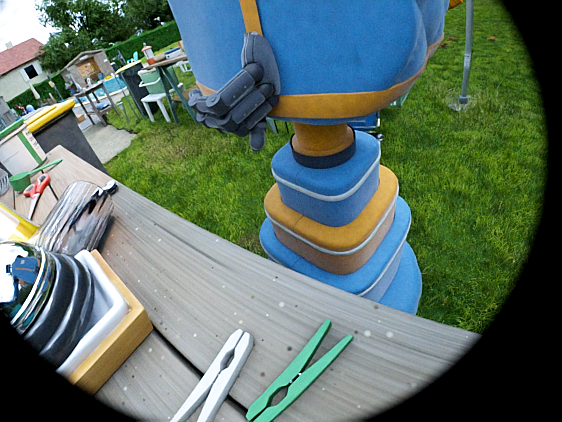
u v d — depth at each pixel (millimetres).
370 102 210
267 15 216
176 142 2386
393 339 108
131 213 283
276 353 123
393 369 95
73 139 936
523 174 851
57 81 15424
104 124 3903
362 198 444
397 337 108
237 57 266
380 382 92
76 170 467
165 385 117
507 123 1199
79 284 128
